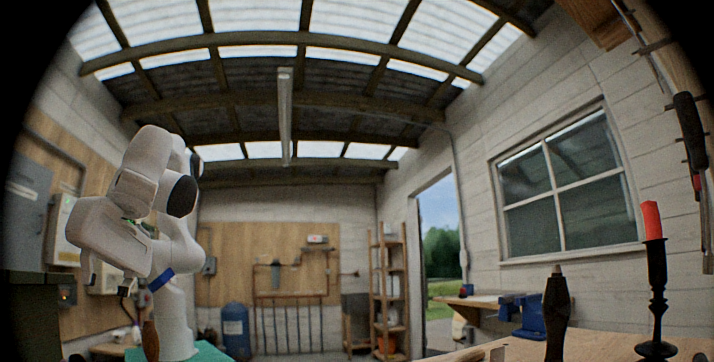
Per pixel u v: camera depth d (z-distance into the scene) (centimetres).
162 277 56.5
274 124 195.2
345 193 368.0
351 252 360.4
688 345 22.8
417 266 269.1
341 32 109.0
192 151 198.1
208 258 284.8
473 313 157.0
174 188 38.1
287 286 323.6
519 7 80.4
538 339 56.2
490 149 146.1
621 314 67.3
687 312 39.5
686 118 10.7
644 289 58.2
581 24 31.5
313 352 325.1
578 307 88.9
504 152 137.4
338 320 342.3
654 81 41.2
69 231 15.6
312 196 351.2
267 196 329.9
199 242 289.6
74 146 69.0
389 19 101.9
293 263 329.9
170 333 56.0
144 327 22.5
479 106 150.6
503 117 130.6
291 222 335.3
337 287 345.7
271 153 248.7
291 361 284.9
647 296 56.7
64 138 59.6
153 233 167.1
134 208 28.1
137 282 134.1
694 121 9.8
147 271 33.0
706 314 31.9
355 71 144.9
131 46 66.9
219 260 296.9
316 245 343.1
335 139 216.1
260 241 318.5
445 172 208.0
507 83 121.4
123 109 106.7
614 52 52.9
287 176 305.3
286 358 295.6
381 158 296.5
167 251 58.6
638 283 61.0
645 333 55.4
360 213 371.9
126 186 23.5
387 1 89.3
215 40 84.4
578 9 27.8
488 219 152.8
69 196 67.4
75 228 16.1
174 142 50.1
